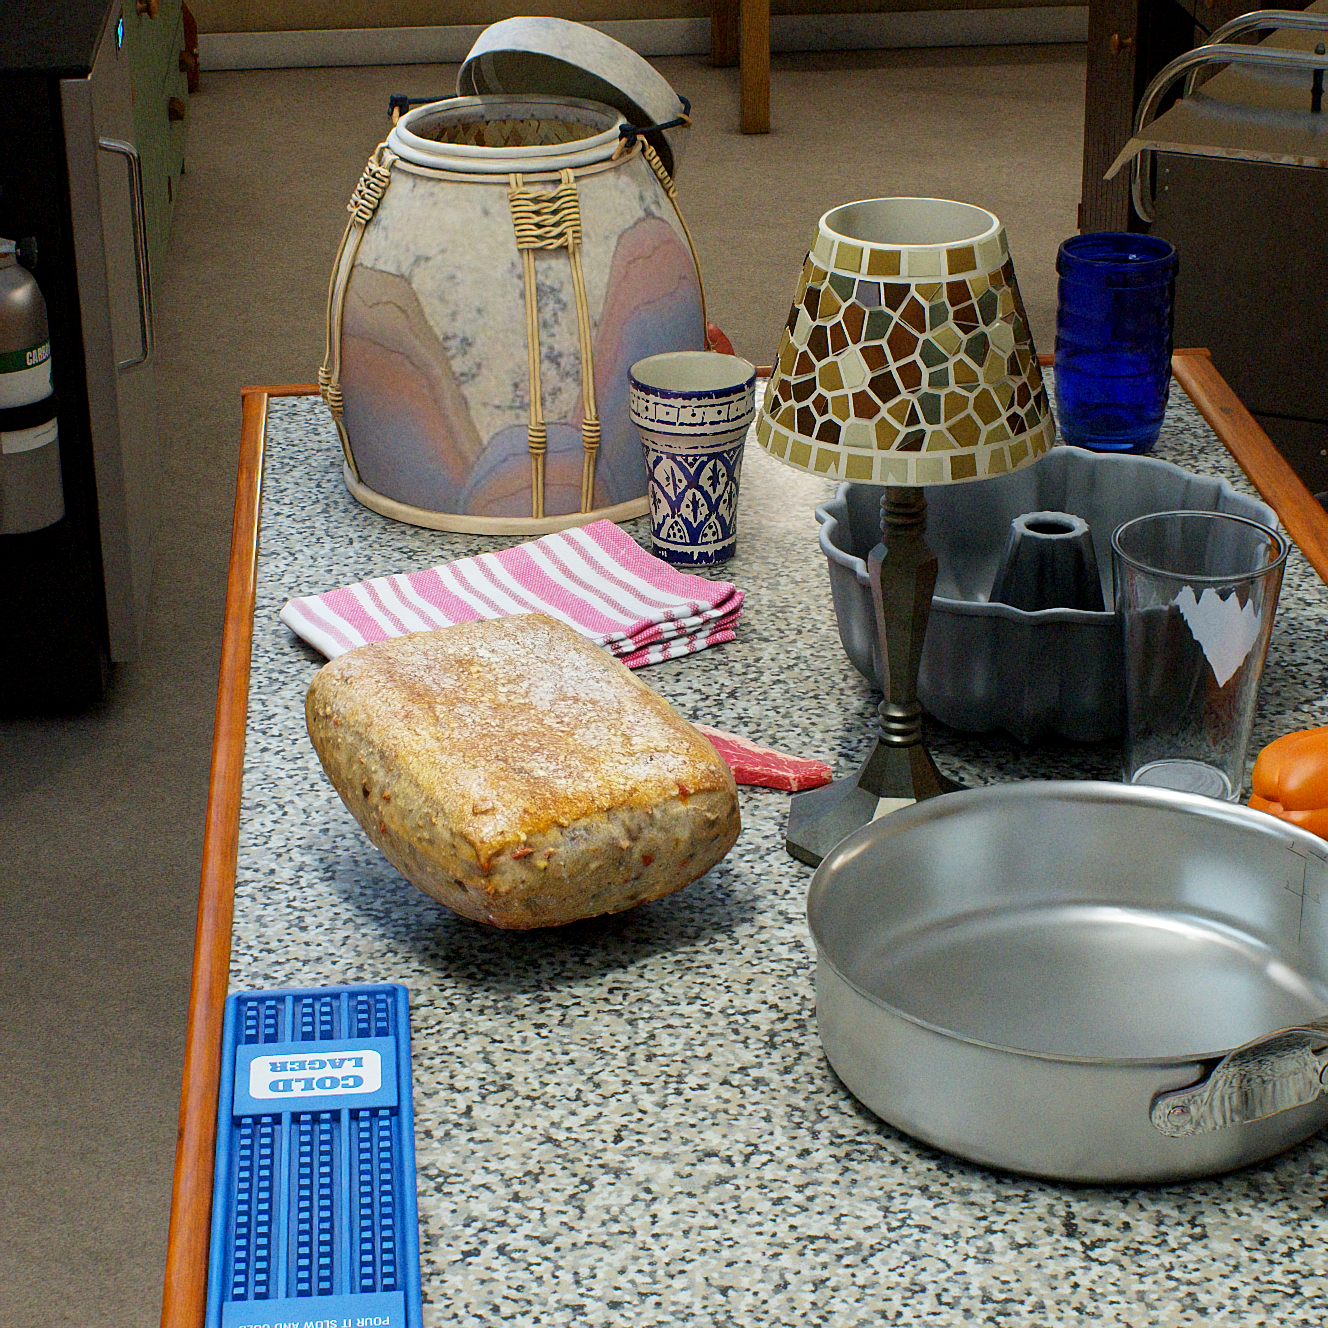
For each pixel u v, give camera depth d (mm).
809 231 6412
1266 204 3535
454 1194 1359
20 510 4030
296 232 6449
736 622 1893
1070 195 6632
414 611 1903
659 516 1994
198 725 4300
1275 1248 1315
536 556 1972
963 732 1774
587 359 2009
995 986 1510
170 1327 1268
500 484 2037
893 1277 1300
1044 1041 1463
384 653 1582
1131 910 1562
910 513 1575
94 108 4003
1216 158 3540
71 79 3966
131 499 4275
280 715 1805
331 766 1559
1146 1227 1330
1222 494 1854
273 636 1908
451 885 1493
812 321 1518
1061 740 1763
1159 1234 1325
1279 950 1520
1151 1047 1457
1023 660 1697
